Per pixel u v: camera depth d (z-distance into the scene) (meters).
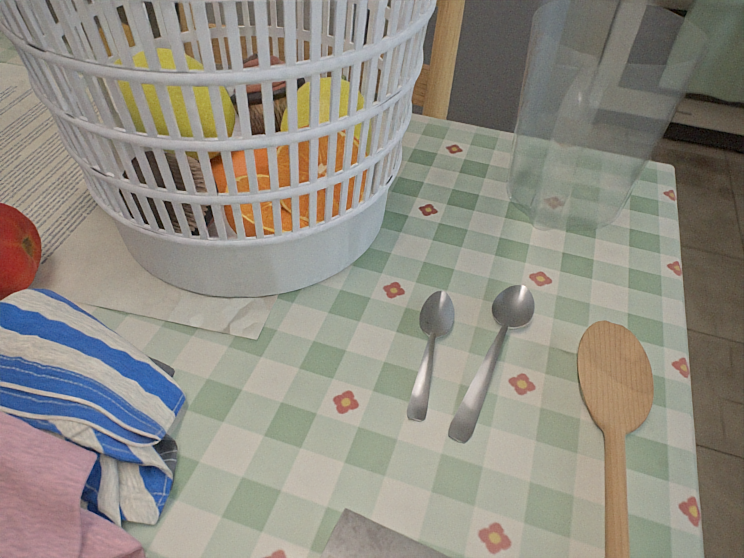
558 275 0.432
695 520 0.304
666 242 0.464
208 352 0.370
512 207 0.489
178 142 0.290
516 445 0.331
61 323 0.333
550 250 0.452
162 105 0.274
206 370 0.360
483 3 1.415
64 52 0.267
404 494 0.308
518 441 0.333
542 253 0.449
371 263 0.434
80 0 0.239
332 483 0.311
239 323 0.385
